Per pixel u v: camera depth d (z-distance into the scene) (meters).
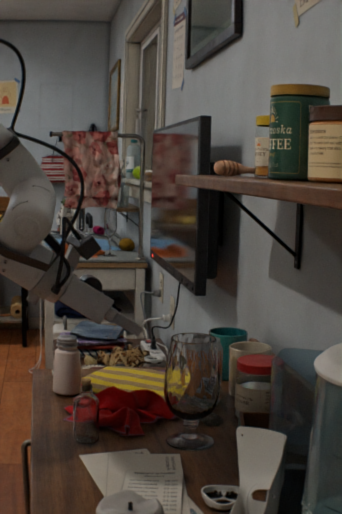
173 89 2.606
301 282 1.305
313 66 1.231
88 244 1.086
